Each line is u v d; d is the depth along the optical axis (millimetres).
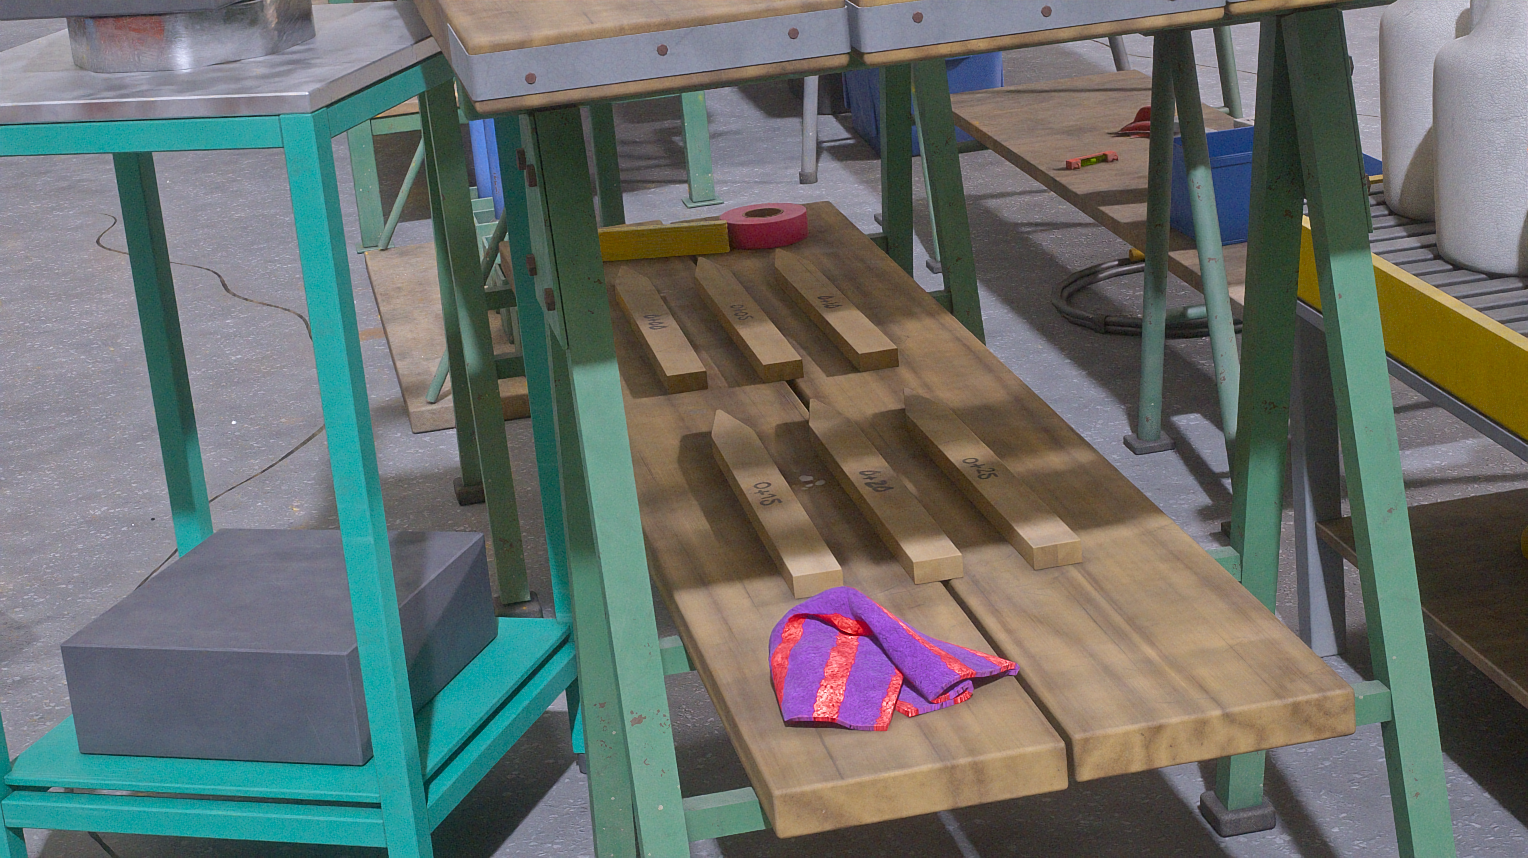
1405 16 2481
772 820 1869
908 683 1990
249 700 2363
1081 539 2246
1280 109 2064
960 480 2381
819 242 3261
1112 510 2303
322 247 2141
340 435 2187
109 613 2465
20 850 2428
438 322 4170
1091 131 4192
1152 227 3251
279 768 2365
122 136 2165
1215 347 3088
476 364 3047
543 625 2622
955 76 5059
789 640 2007
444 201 3041
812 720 1933
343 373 2169
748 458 2461
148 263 2636
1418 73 2480
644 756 1914
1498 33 2278
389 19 2407
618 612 1911
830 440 2488
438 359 3975
